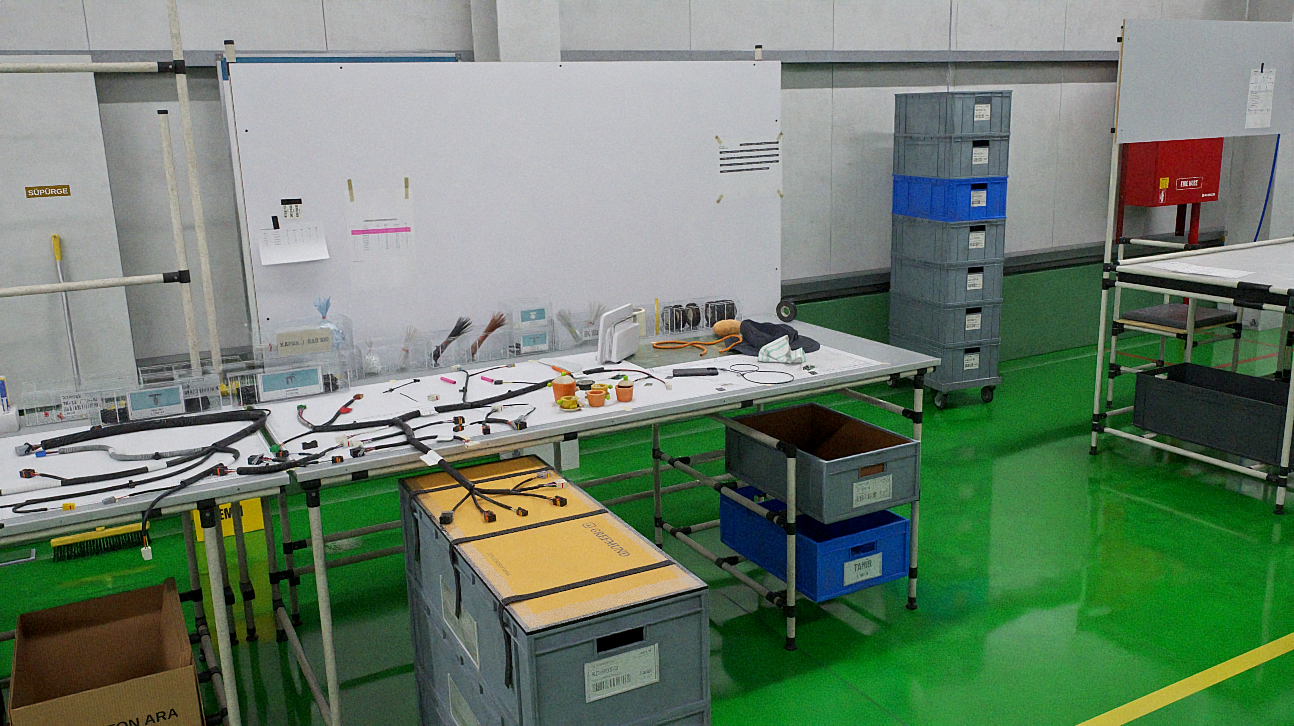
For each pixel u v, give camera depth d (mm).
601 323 3604
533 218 3928
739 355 3741
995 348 6220
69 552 4411
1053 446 5517
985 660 3436
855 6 6303
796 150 6297
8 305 4347
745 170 4334
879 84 6500
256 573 4251
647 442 5774
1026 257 7179
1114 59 7222
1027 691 3250
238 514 3601
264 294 3519
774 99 4337
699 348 3861
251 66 3367
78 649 3031
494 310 3923
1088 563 4126
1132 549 4242
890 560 3643
